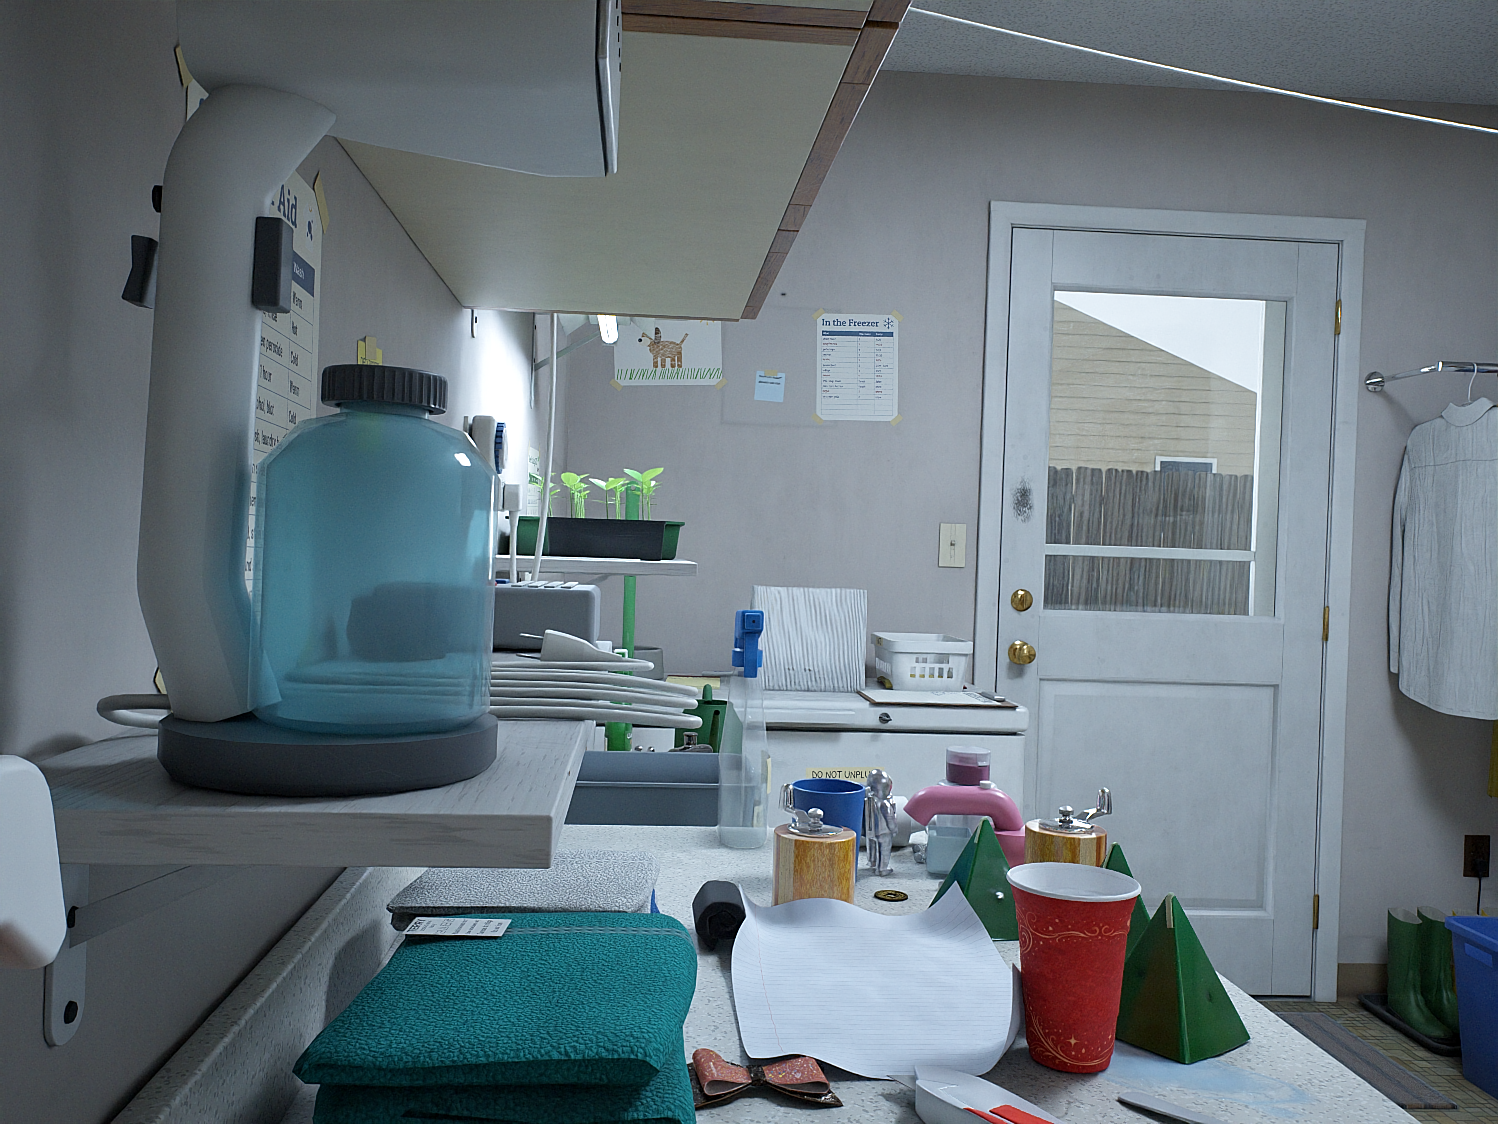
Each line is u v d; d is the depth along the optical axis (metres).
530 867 0.349
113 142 0.454
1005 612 3.190
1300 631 3.251
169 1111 0.476
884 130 3.151
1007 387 3.183
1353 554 3.259
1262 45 2.937
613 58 0.399
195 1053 0.525
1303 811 3.257
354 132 0.427
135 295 0.400
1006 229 3.166
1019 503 3.189
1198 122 3.212
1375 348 3.256
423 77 0.374
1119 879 0.757
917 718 2.572
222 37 0.377
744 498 3.135
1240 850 3.250
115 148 0.456
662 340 3.114
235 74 0.387
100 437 0.450
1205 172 3.216
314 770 0.360
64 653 0.427
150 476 0.396
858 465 3.157
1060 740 3.210
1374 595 3.265
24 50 0.389
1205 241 3.218
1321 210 3.240
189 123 0.397
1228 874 3.248
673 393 3.118
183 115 0.520
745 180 0.819
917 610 3.173
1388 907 3.278
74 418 0.429
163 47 0.497
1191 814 3.239
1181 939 0.774
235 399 0.400
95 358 0.444
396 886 0.911
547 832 0.349
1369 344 3.255
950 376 3.172
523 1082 0.513
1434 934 3.118
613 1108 0.515
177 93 0.513
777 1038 0.756
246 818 0.343
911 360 3.163
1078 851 1.029
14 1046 0.403
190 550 0.394
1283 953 3.258
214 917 0.589
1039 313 3.187
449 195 0.879
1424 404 3.268
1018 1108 0.626
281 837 0.344
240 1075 0.560
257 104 0.393
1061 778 3.211
